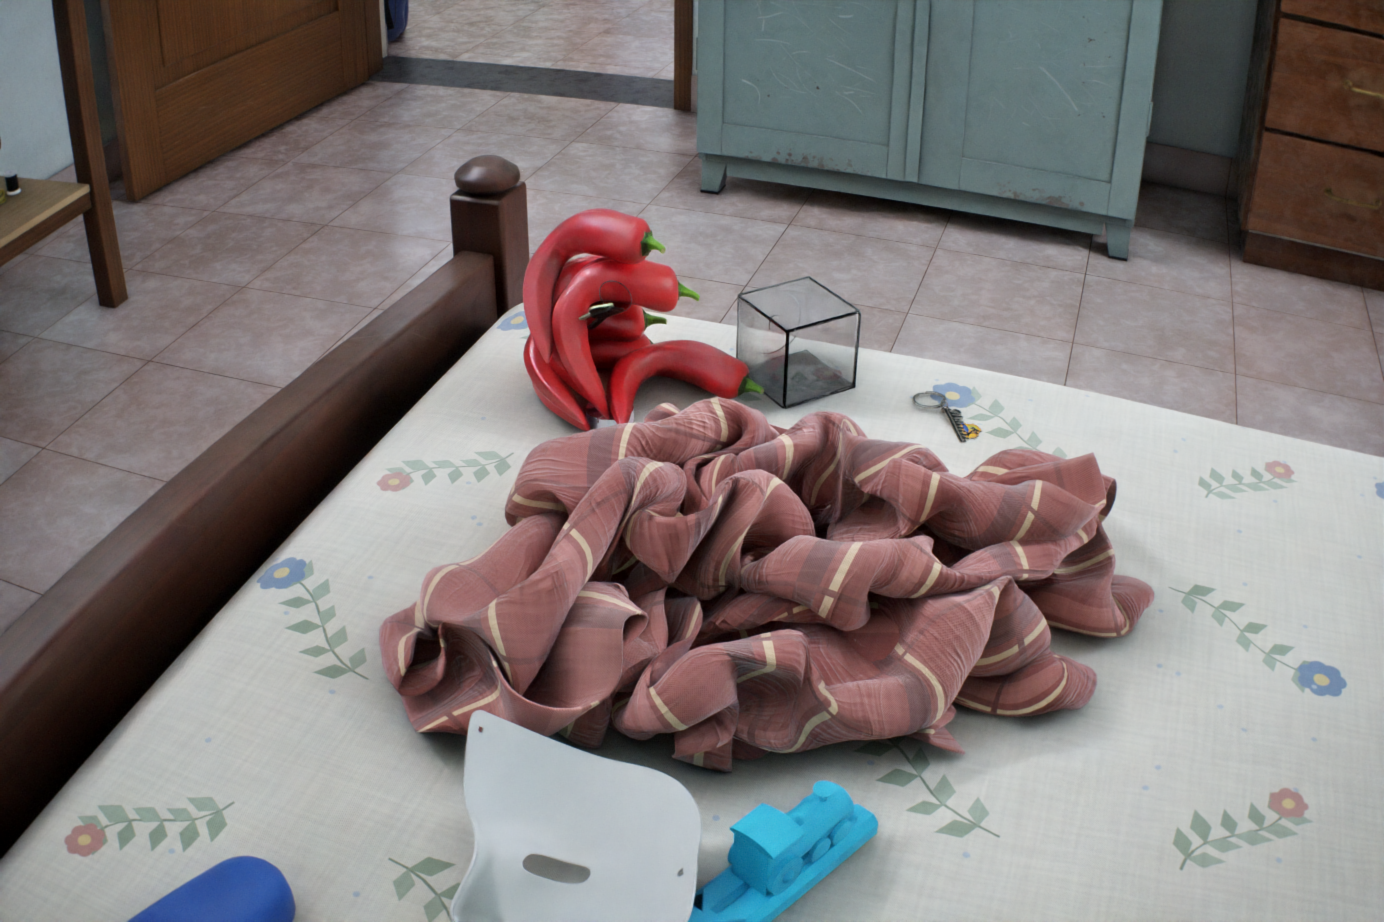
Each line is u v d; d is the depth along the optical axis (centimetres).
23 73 267.3
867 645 87.1
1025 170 263.3
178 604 96.5
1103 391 224.6
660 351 119.6
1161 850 76.4
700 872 75.9
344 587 97.3
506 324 132.1
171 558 94.8
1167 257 271.7
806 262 264.2
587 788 77.4
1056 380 227.4
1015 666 86.4
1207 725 85.7
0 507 192.1
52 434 210.0
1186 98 295.0
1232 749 84.0
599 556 85.6
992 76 256.0
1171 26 287.5
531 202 288.3
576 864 74.5
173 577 95.4
